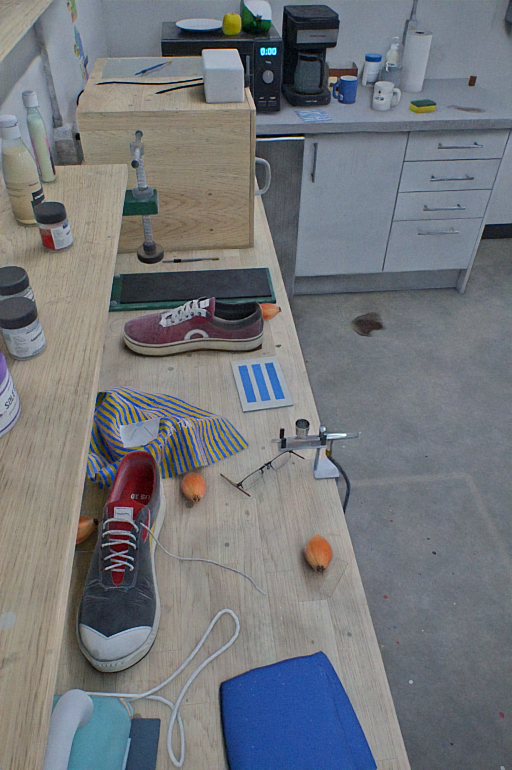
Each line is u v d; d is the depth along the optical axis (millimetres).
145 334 1176
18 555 450
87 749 602
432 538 1911
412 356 2616
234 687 709
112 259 786
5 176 804
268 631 776
